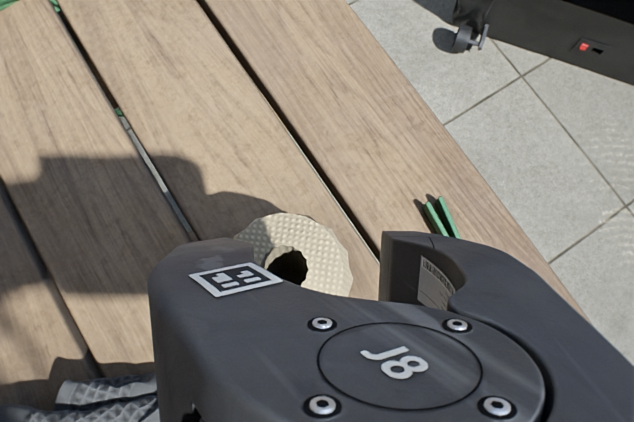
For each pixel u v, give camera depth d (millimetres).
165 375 105
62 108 369
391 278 158
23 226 361
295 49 383
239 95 373
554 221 1248
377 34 1369
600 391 74
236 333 90
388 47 1359
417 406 72
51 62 378
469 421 69
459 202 355
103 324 332
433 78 1339
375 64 381
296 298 104
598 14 1165
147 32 385
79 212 350
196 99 372
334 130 367
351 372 79
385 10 1387
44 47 381
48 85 374
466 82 1337
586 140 1302
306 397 73
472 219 352
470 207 355
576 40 1265
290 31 387
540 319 96
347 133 367
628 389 75
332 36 386
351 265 344
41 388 322
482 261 124
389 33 1370
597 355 84
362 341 88
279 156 362
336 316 97
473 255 129
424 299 142
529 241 350
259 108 371
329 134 366
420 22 1380
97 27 386
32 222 348
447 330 92
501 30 1326
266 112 370
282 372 79
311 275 277
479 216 353
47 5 391
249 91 374
